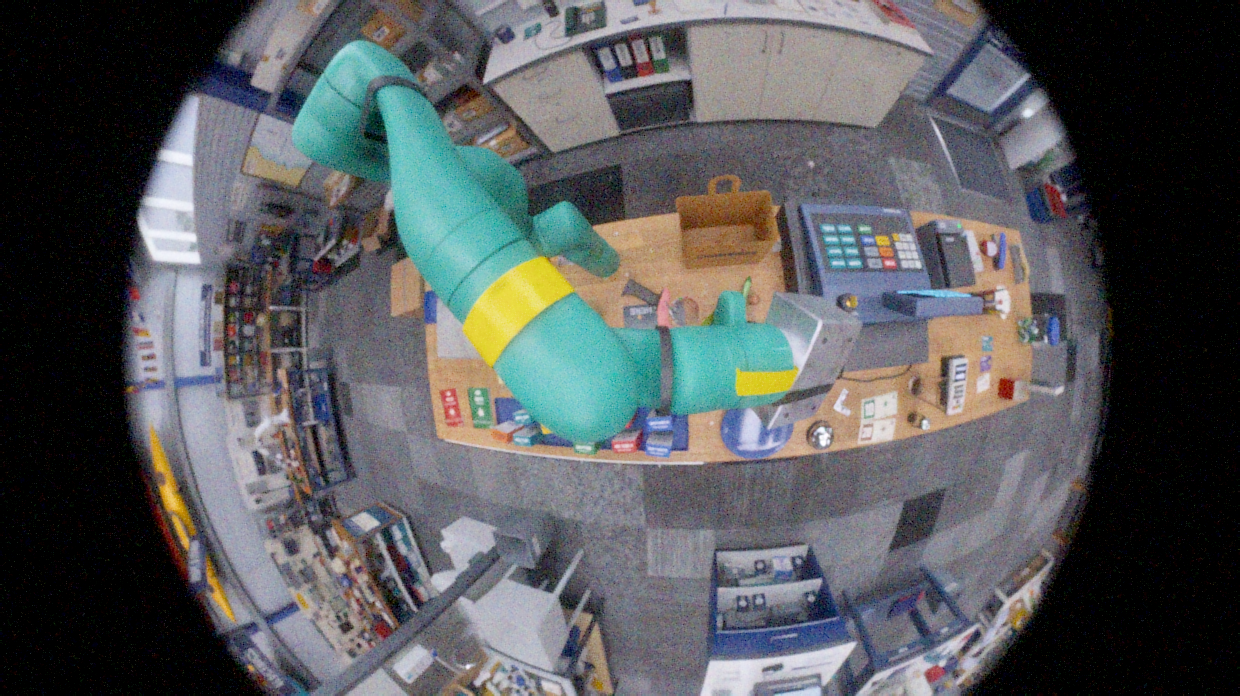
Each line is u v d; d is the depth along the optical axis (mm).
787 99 1122
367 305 2582
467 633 1095
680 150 1599
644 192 1677
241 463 1846
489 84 986
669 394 187
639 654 1792
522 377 147
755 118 1356
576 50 886
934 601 746
